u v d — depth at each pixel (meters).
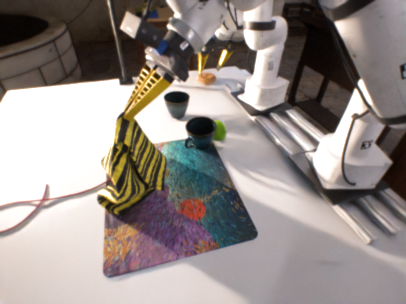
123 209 0.526
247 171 0.645
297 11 5.005
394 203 0.548
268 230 0.510
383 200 0.571
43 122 0.800
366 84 0.359
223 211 0.542
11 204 0.545
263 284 0.427
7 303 0.395
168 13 2.898
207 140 0.656
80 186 0.591
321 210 0.553
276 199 0.574
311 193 0.591
